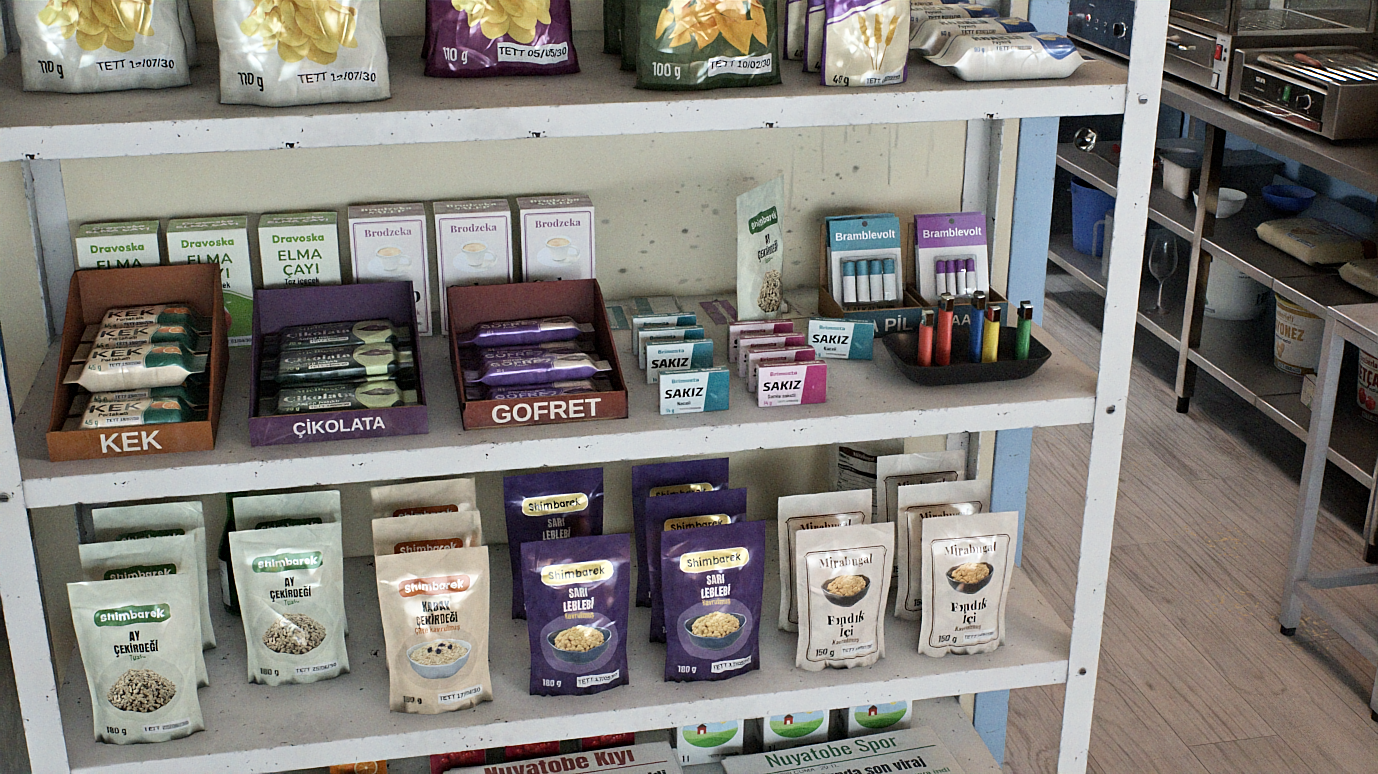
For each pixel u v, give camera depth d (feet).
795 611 6.129
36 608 5.078
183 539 5.570
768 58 5.076
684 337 5.808
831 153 6.535
